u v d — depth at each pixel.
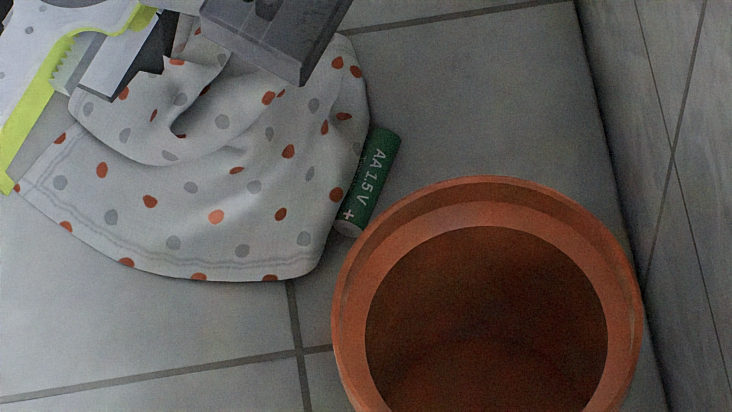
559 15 0.879
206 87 0.814
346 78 0.861
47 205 0.846
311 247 0.818
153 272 0.830
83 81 0.747
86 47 0.720
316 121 0.835
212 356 0.814
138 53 0.759
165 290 0.828
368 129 0.858
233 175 0.827
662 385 0.803
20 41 0.713
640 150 0.780
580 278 0.712
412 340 0.784
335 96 0.824
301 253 0.818
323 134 0.822
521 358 0.804
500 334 0.804
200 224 0.838
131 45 0.746
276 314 0.821
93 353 0.817
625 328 0.691
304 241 0.818
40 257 0.837
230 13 0.662
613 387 0.682
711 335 0.692
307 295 0.824
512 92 0.863
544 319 0.772
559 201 0.696
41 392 0.810
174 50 0.872
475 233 0.719
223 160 0.819
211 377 0.810
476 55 0.872
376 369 0.752
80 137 0.858
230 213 0.840
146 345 0.817
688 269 0.716
